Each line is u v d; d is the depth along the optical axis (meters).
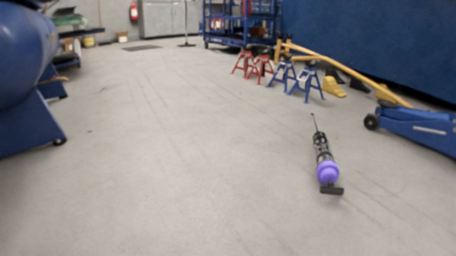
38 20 0.686
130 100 1.300
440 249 0.418
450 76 1.200
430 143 0.818
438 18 1.149
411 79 1.462
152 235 0.504
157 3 4.243
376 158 0.808
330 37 1.963
